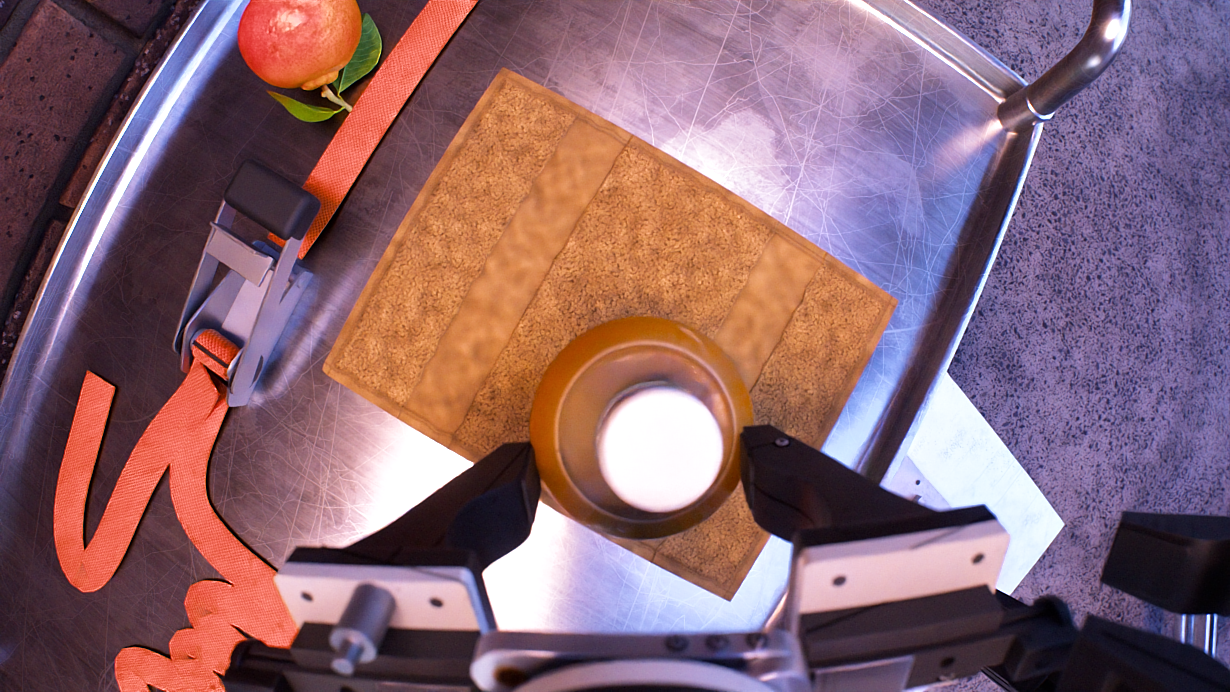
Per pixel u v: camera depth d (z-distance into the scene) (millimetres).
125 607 297
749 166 322
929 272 324
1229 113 1234
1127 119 1210
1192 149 1220
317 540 305
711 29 323
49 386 300
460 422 307
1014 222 1182
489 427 307
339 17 262
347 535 306
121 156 296
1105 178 1200
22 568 294
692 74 322
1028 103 300
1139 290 1195
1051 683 333
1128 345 1188
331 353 305
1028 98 300
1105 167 1201
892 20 328
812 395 315
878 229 324
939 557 100
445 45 317
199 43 306
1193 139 1222
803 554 104
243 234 309
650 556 308
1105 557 1169
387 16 316
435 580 105
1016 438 1166
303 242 302
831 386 315
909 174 326
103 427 298
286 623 299
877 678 94
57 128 271
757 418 313
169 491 302
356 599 101
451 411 307
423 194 310
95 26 264
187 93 310
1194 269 1207
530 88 314
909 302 323
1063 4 1214
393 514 308
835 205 323
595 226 313
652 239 314
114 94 306
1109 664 74
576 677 79
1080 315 1183
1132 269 1195
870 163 325
